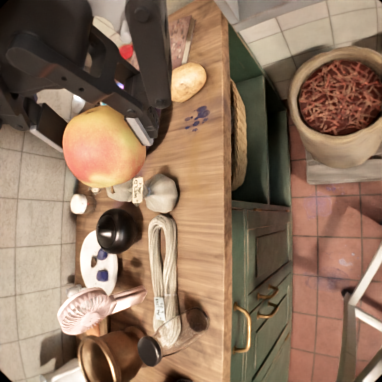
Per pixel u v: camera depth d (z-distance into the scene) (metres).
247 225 0.616
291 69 0.882
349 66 0.638
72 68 0.088
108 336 0.496
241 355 0.549
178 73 0.474
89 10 0.073
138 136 0.151
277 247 0.862
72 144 0.142
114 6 0.074
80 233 0.765
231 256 0.475
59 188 0.768
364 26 0.606
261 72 0.833
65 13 0.068
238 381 0.532
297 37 0.701
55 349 0.699
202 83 0.488
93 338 0.463
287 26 0.657
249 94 0.872
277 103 1.076
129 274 0.603
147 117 0.137
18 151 0.661
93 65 0.110
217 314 0.444
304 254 1.123
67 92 0.801
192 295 0.482
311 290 1.084
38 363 0.642
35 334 0.654
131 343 0.500
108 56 0.107
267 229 0.783
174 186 0.513
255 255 0.673
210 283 0.460
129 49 0.702
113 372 0.418
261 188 0.812
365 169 0.920
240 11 0.316
